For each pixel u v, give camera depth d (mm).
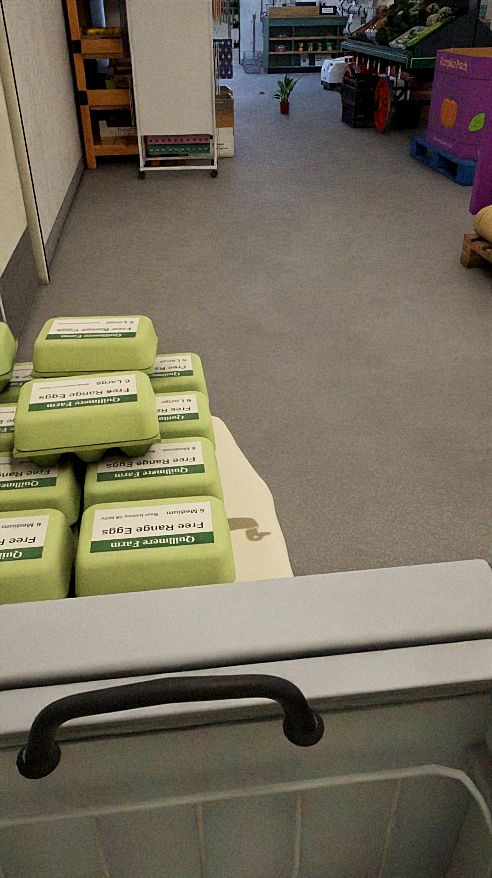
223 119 5791
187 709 345
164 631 380
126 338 850
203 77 5002
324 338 2777
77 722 340
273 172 5424
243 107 8665
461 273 3406
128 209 4521
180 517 663
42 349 839
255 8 13550
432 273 3411
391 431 2178
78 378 761
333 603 396
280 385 2445
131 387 741
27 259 3091
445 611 390
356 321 2919
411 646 381
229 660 369
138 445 726
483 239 3405
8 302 2660
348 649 376
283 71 12476
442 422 2220
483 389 2403
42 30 3972
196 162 5792
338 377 2491
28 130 3296
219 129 5827
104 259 3656
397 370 2532
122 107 5449
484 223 3292
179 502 683
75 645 372
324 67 10207
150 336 881
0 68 2827
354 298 3141
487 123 3394
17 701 350
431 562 1673
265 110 8410
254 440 2144
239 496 915
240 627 382
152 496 713
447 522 1799
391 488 1926
